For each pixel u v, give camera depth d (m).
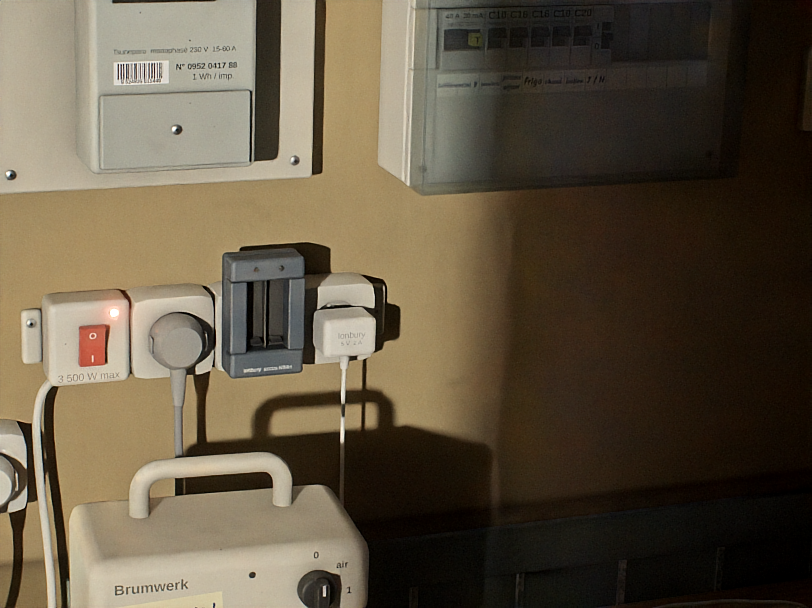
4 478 1.528
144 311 1.556
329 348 1.579
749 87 1.727
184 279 1.596
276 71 1.544
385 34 1.585
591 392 1.760
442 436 1.720
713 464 1.828
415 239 1.657
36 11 1.466
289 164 1.569
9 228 1.534
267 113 1.551
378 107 1.612
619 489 1.799
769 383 1.824
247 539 1.344
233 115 1.475
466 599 1.763
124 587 1.305
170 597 1.317
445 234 1.666
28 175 1.499
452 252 1.673
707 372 1.796
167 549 1.324
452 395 1.712
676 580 1.837
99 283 1.572
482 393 1.721
